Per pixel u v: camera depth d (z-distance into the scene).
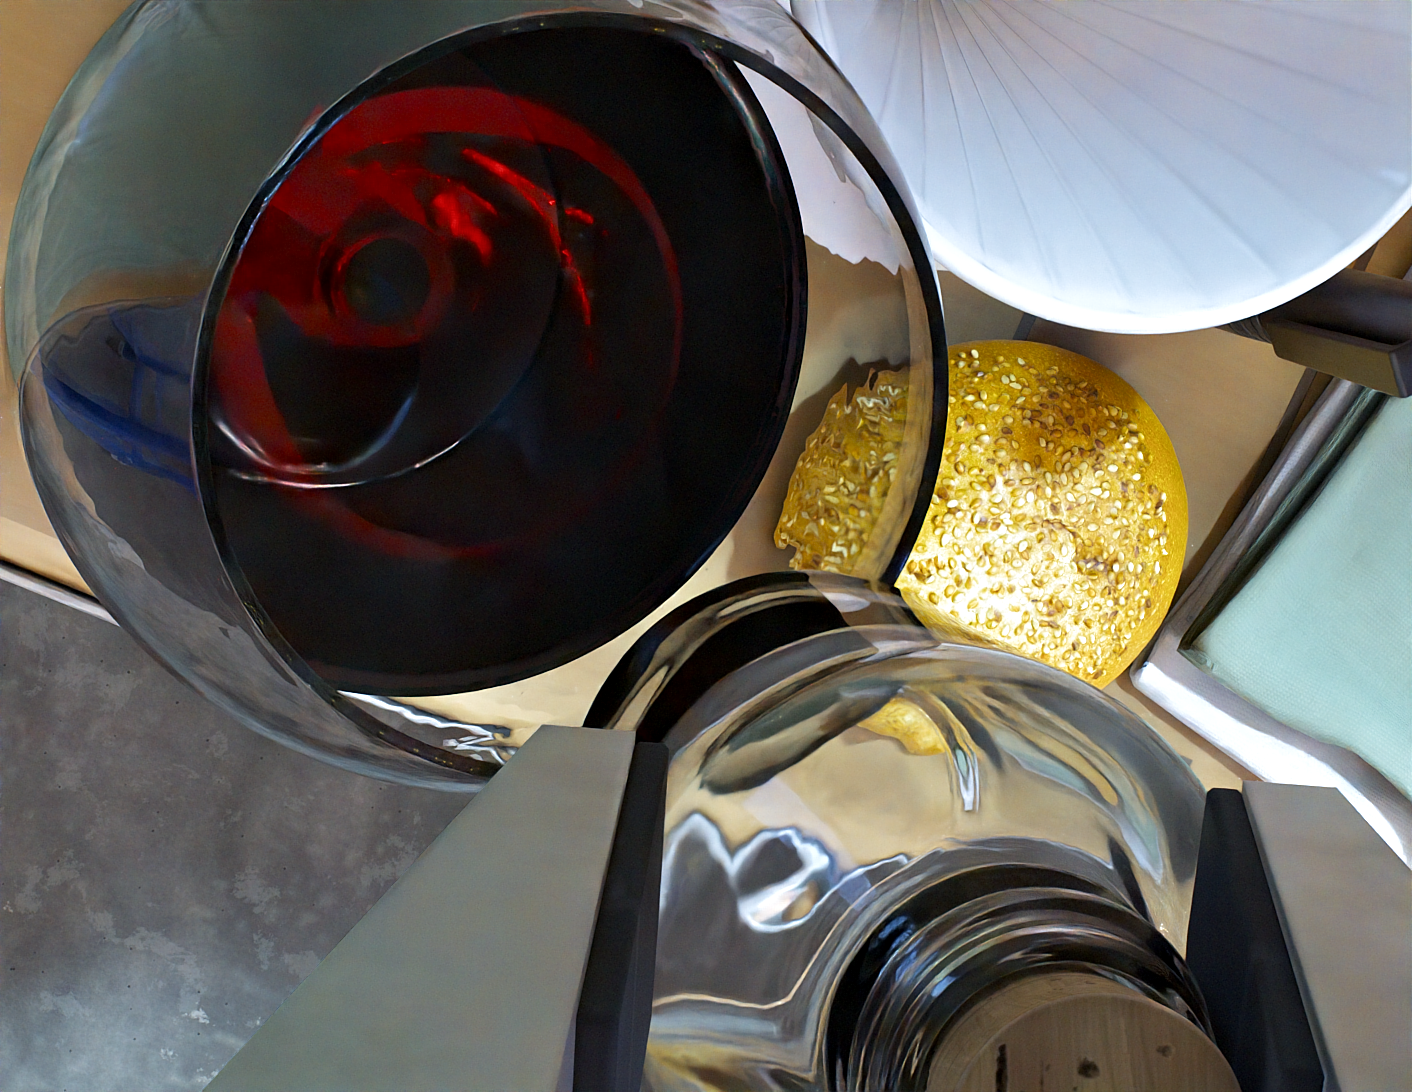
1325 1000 0.127
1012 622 0.478
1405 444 0.518
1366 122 0.407
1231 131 0.419
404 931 0.128
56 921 1.424
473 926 0.129
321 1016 0.120
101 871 1.426
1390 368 0.418
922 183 0.386
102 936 1.433
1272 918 0.137
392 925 0.129
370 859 1.467
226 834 1.441
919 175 0.386
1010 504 0.474
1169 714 0.533
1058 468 0.476
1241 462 0.526
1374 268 0.526
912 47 0.426
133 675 1.409
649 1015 0.155
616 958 0.129
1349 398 0.520
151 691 1.413
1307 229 0.402
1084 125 0.429
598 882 0.135
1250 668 0.516
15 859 1.411
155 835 1.430
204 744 1.428
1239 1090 0.128
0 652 1.386
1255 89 0.421
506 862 0.136
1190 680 0.526
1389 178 0.402
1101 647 0.489
